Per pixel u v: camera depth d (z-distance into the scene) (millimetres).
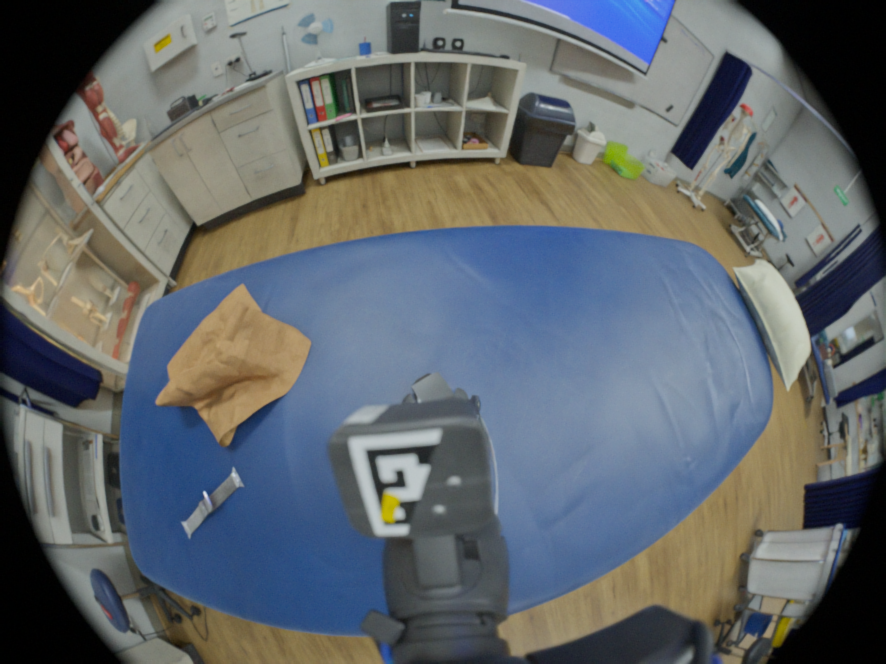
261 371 284
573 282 405
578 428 308
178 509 204
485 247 420
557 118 1329
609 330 373
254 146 958
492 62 924
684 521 777
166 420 256
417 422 73
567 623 611
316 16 496
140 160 534
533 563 237
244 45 493
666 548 727
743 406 333
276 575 201
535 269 408
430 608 61
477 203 1481
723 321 424
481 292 380
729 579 532
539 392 325
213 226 1333
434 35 882
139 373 276
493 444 295
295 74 721
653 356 361
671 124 1503
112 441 590
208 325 311
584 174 1857
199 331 305
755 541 564
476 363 335
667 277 448
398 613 63
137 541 146
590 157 1890
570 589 224
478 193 1530
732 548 640
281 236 1296
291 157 1169
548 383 330
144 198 685
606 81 1196
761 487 786
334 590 206
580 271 417
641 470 285
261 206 1411
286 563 211
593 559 236
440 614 60
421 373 324
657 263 462
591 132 1708
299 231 1314
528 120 1351
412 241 415
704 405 329
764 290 387
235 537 211
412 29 672
